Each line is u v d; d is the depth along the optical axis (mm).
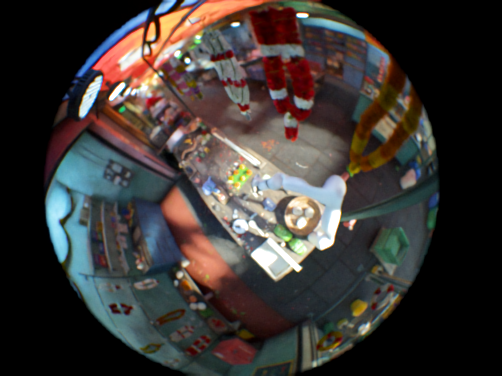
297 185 501
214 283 1583
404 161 757
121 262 965
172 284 1471
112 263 790
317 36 1151
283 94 373
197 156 1592
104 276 450
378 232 953
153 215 2056
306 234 836
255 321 1109
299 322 876
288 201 1027
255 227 1032
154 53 1270
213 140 1594
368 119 166
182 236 2076
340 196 333
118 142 1166
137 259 1205
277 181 612
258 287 1377
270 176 1161
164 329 511
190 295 1351
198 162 1544
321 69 1527
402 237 426
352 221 512
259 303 1257
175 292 1354
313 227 851
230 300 1393
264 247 955
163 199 2591
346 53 1036
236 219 1127
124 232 1455
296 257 839
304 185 466
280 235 914
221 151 1471
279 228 930
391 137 126
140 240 1399
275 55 241
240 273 1540
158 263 1300
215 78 4414
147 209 2013
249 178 1225
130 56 508
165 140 2023
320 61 2011
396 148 120
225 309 1334
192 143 1727
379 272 575
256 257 909
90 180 941
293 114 408
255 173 1222
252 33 1825
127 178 1610
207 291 1552
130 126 1849
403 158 763
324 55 1737
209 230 1944
